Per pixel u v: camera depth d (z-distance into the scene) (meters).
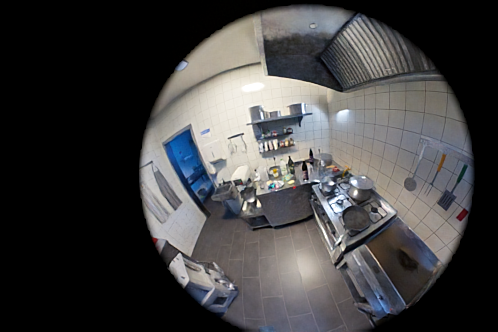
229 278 0.760
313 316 0.455
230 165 1.441
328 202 0.952
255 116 1.047
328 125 1.631
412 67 0.195
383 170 0.814
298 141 1.626
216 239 1.301
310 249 1.270
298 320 0.413
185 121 0.801
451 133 0.185
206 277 0.441
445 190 0.258
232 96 0.975
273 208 1.323
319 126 1.599
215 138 1.158
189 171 2.053
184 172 1.823
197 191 2.307
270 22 0.178
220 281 0.534
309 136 1.637
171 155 0.905
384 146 0.741
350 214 0.758
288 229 1.610
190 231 1.090
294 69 0.690
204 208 1.694
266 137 1.438
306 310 0.527
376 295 0.279
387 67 0.326
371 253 0.471
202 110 0.874
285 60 0.616
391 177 0.732
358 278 0.441
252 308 0.474
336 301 0.590
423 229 0.409
